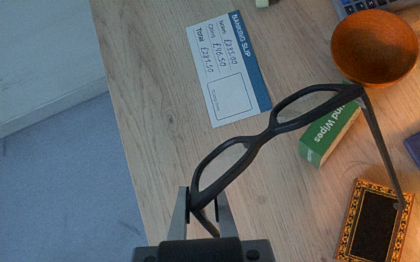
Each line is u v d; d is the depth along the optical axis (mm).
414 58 506
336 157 537
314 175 536
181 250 140
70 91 1454
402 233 457
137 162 601
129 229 1329
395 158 518
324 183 529
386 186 478
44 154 1501
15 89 1326
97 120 1494
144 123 620
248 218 538
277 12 630
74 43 1217
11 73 1241
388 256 452
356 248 464
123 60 667
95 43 1252
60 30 1142
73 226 1378
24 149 1531
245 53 617
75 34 1181
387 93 548
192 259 136
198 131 595
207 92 611
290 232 519
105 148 1448
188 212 253
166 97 626
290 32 613
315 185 531
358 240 466
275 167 552
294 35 610
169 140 601
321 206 521
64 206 1411
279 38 614
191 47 643
